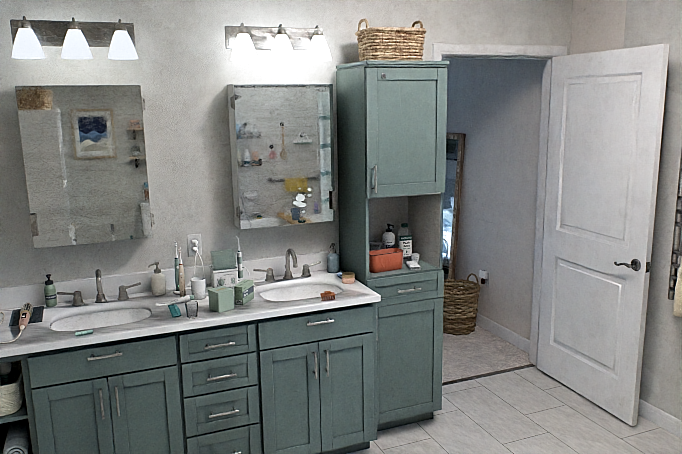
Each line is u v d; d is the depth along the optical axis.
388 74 2.898
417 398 3.304
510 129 4.336
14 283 2.808
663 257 3.242
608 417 3.452
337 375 2.919
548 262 3.871
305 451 2.919
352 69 2.997
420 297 3.187
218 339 2.665
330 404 2.925
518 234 4.357
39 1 2.647
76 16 2.710
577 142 3.540
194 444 2.702
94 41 2.731
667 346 3.268
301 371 2.844
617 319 3.365
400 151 3.002
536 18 3.603
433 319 3.249
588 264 3.535
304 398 2.875
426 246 3.331
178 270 2.961
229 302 2.719
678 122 3.087
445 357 4.305
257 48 3.011
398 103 2.952
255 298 2.883
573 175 3.594
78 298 2.822
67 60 2.727
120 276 2.958
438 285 3.216
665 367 3.292
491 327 4.745
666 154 3.169
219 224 3.115
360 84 2.925
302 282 3.175
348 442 3.001
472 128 4.769
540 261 3.996
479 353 4.362
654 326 3.335
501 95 4.396
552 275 3.845
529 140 4.157
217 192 3.082
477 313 4.927
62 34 2.679
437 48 3.380
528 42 3.612
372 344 2.953
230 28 2.945
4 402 2.439
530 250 4.250
